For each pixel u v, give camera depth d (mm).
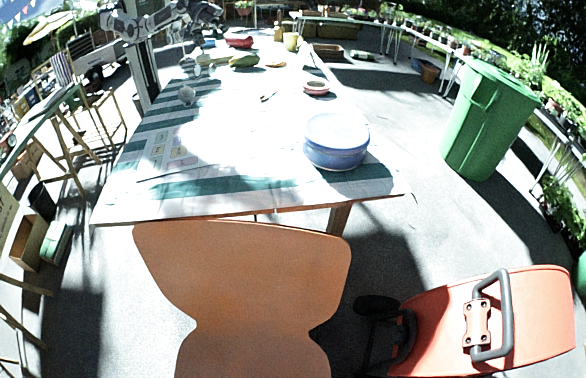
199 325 488
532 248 1120
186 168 477
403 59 3855
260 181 462
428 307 479
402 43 5194
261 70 892
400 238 1223
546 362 520
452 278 1041
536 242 1152
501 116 1112
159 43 5022
